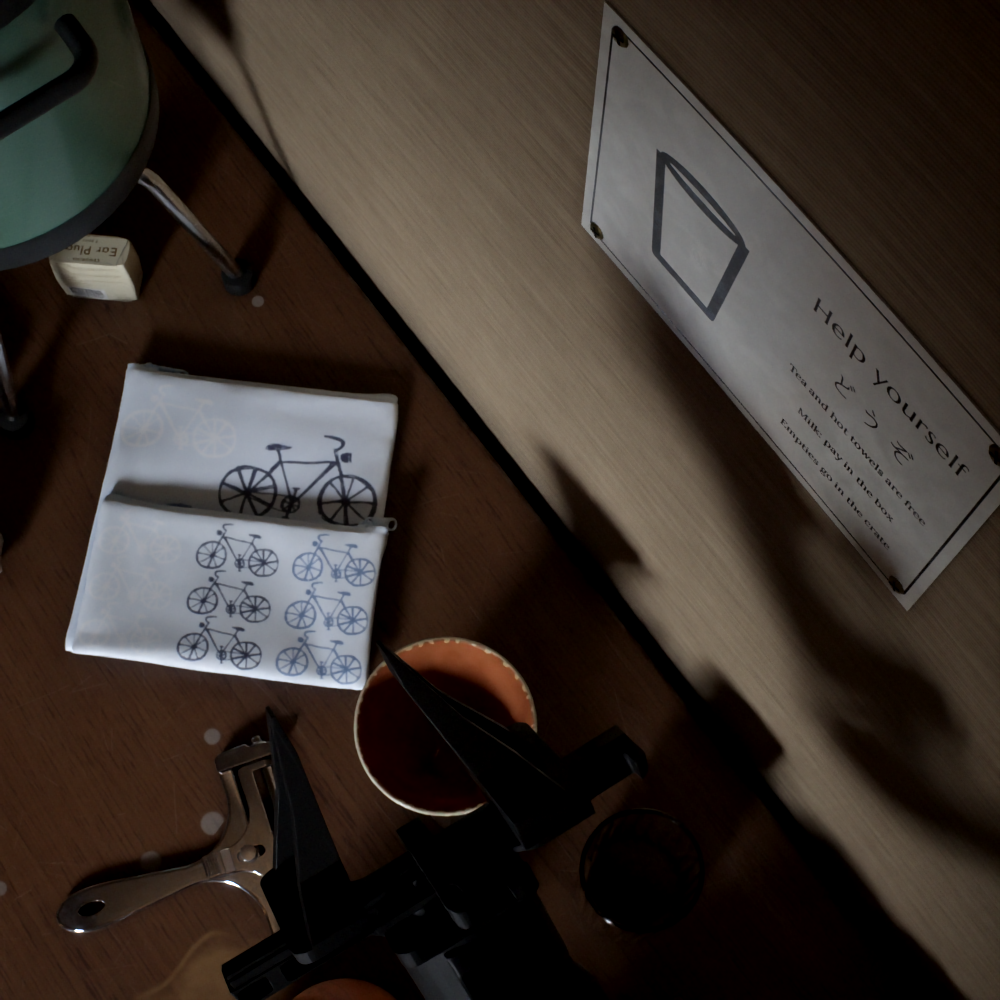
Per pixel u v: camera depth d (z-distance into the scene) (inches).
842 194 18.18
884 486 21.75
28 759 36.25
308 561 37.35
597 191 24.39
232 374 39.73
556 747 36.53
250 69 38.80
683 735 36.65
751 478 26.14
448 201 31.39
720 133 19.77
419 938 21.31
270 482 38.47
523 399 35.27
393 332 40.21
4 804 35.86
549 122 24.50
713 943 34.98
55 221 33.75
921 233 17.19
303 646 36.70
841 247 18.96
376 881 21.95
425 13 26.22
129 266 39.07
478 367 36.96
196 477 38.39
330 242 42.50
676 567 32.77
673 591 33.99
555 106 23.92
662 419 28.20
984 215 15.91
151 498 38.21
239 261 40.24
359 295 40.54
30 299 40.44
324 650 36.65
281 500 38.32
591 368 29.93
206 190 41.61
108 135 33.11
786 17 16.89
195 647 36.51
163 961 34.68
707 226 21.75
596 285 27.06
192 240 41.07
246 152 42.03
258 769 35.94
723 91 19.14
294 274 40.74
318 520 38.08
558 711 36.82
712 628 33.10
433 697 21.16
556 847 35.72
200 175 41.77
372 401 38.99
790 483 24.80
